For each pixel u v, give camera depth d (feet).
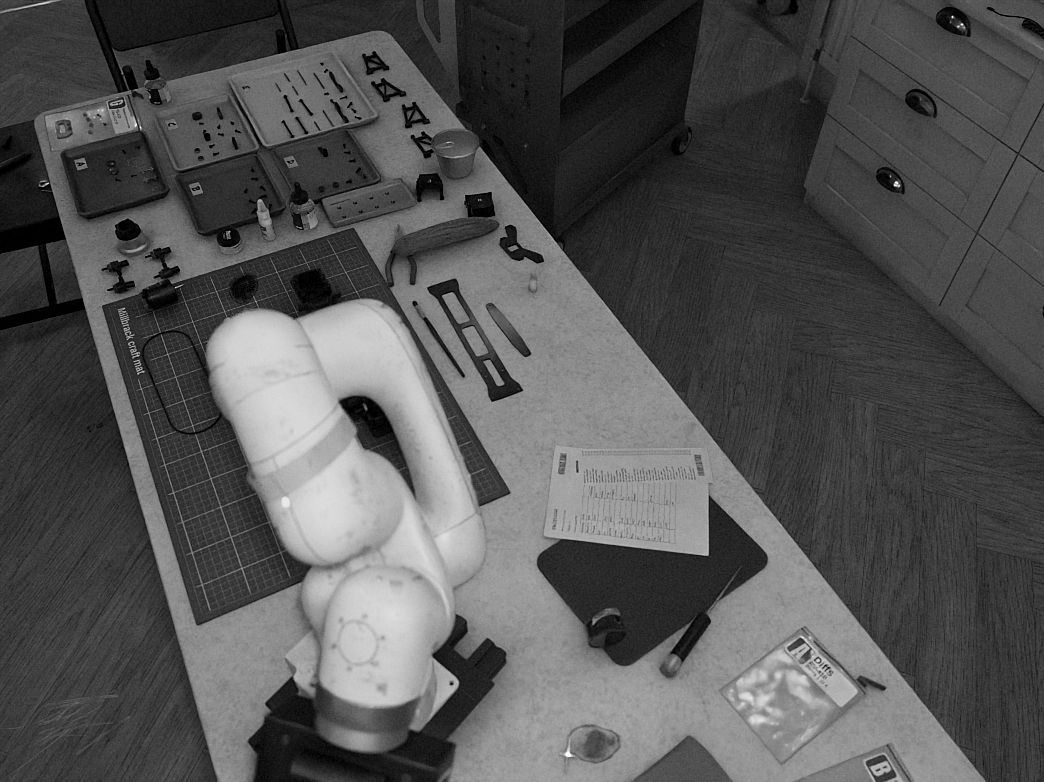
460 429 4.147
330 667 2.100
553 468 4.020
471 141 5.272
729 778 3.156
